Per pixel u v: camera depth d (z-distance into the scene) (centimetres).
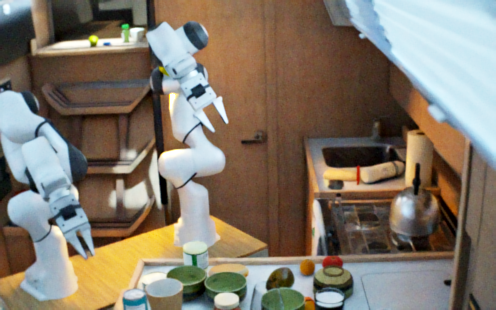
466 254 128.9
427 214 213.7
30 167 161.7
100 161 322.4
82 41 371.9
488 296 115.8
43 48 352.0
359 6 161.2
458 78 65.4
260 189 340.4
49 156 162.4
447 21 59.7
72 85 340.3
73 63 338.8
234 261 197.9
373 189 252.7
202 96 186.6
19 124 178.6
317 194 252.4
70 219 158.4
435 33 71.2
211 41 314.8
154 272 188.2
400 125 326.8
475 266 124.5
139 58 337.4
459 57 60.5
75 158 172.3
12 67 314.4
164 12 310.4
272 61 316.6
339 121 326.9
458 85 70.7
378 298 176.1
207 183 339.9
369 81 319.6
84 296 206.8
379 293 178.8
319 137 330.0
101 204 321.5
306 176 330.1
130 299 151.7
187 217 237.9
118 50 334.5
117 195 317.1
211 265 198.4
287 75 319.6
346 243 221.8
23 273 222.2
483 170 114.5
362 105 323.8
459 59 60.4
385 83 319.7
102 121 334.1
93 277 219.6
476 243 118.8
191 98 186.0
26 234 298.6
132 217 319.0
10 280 217.0
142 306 152.9
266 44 313.8
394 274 189.1
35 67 339.8
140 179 324.4
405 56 113.2
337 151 319.5
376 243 214.9
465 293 131.0
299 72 318.9
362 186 261.8
